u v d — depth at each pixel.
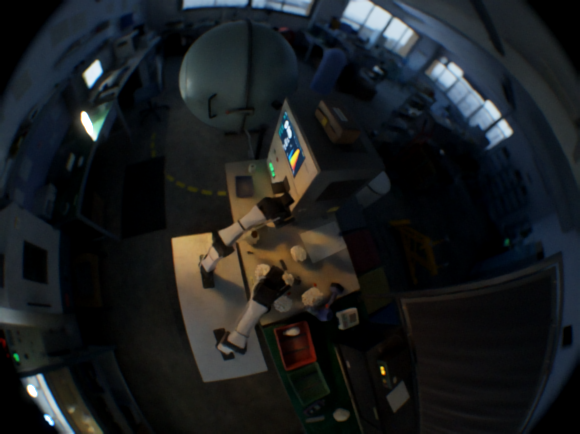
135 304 1.250
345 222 1.638
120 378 0.761
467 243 3.266
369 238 1.668
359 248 1.582
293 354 0.923
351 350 0.844
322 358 0.957
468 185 4.398
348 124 0.731
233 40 0.748
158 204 1.689
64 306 0.472
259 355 0.874
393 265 2.302
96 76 0.986
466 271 2.897
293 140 0.853
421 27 2.921
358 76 3.760
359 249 1.578
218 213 1.879
